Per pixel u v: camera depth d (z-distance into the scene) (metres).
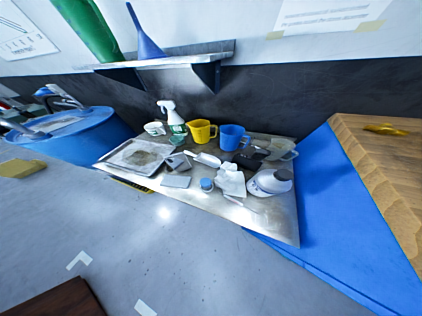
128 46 0.436
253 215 0.335
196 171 0.475
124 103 0.790
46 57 0.648
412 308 0.132
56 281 0.803
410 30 0.222
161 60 0.266
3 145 2.328
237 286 0.727
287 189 0.267
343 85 0.325
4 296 0.768
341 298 0.665
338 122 0.350
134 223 1.049
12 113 1.114
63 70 0.699
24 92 1.285
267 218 0.327
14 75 0.991
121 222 1.063
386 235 0.172
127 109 0.847
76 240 0.981
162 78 0.509
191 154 0.518
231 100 0.488
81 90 0.832
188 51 0.372
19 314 0.514
